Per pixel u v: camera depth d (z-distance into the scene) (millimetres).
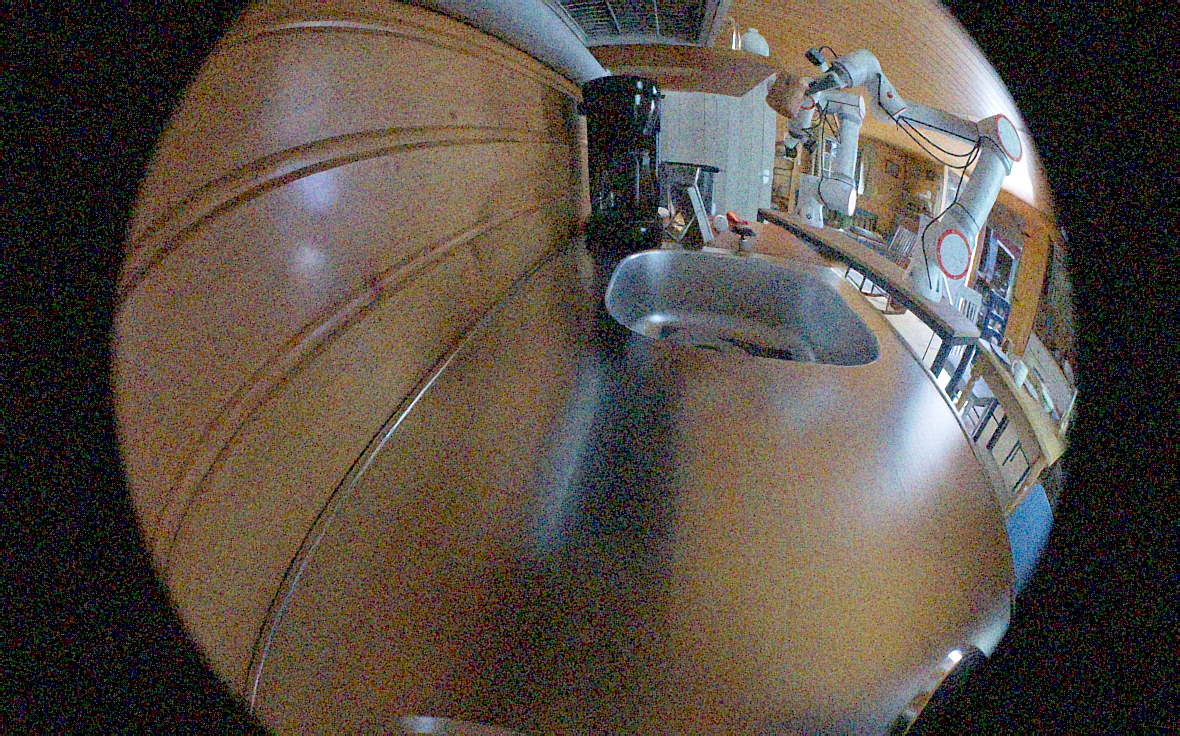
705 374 256
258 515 87
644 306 590
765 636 93
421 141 203
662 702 76
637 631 107
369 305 195
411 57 147
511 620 111
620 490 173
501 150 333
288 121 77
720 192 2005
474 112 259
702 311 600
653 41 449
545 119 436
